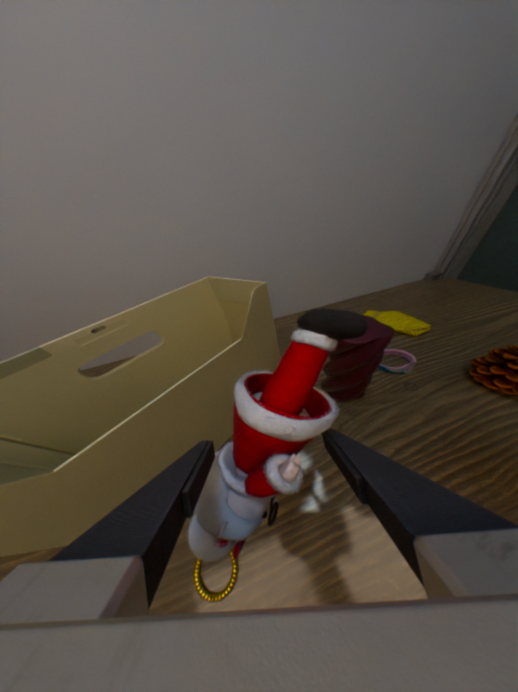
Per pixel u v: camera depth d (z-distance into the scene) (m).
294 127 0.308
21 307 0.381
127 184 0.301
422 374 0.348
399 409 0.302
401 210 0.456
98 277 0.381
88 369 0.526
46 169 0.269
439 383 0.328
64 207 0.300
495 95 0.350
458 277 0.750
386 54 0.281
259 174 0.337
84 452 0.141
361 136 0.339
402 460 0.248
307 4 0.235
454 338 0.407
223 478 0.081
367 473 0.056
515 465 0.227
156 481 0.063
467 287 0.564
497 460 0.233
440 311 0.490
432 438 0.263
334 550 0.195
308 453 0.272
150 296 0.436
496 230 0.607
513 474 0.221
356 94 0.301
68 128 0.251
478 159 0.422
